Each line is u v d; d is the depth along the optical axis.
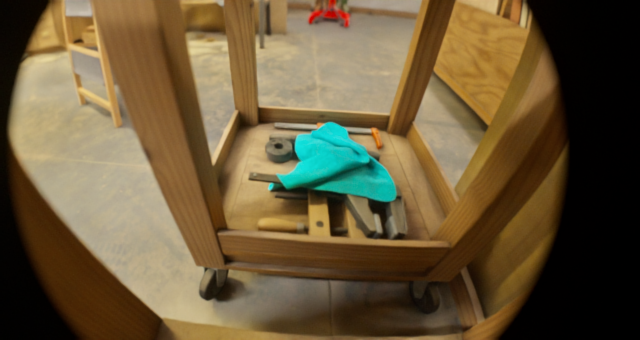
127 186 0.784
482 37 0.966
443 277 0.443
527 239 0.359
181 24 0.228
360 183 0.468
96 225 0.660
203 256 0.441
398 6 3.507
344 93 1.369
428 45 0.547
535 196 0.352
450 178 0.857
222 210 0.418
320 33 2.446
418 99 0.637
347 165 0.480
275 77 1.518
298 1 3.588
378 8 3.556
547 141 0.232
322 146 0.543
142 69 0.217
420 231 0.457
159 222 0.684
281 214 0.482
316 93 1.358
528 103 0.245
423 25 0.520
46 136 0.989
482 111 0.966
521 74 0.386
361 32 2.569
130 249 0.612
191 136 0.275
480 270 0.476
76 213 0.686
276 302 0.533
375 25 2.925
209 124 1.086
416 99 0.637
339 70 1.644
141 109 0.246
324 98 1.313
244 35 0.566
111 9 0.183
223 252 0.428
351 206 0.437
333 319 0.506
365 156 0.529
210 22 2.327
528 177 0.268
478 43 0.996
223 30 2.371
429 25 0.518
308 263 0.448
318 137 0.628
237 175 0.563
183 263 0.594
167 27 0.204
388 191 0.461
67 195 0.737
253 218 0.473
